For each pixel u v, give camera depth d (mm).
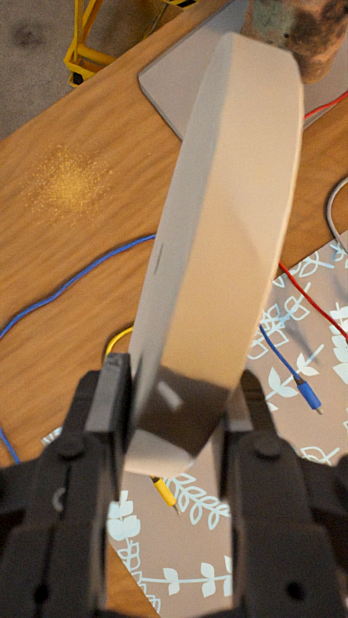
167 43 426
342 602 50
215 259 79
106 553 82
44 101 1301
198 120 129
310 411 419
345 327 418
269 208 81
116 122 428
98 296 428
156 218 426
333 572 53
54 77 1300
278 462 78
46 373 430
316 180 421
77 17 1064
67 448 79
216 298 80
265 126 84
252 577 53
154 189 427
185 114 423
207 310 81
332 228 416
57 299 430
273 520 66
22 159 431
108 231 428
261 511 68
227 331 82
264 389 421
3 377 431
